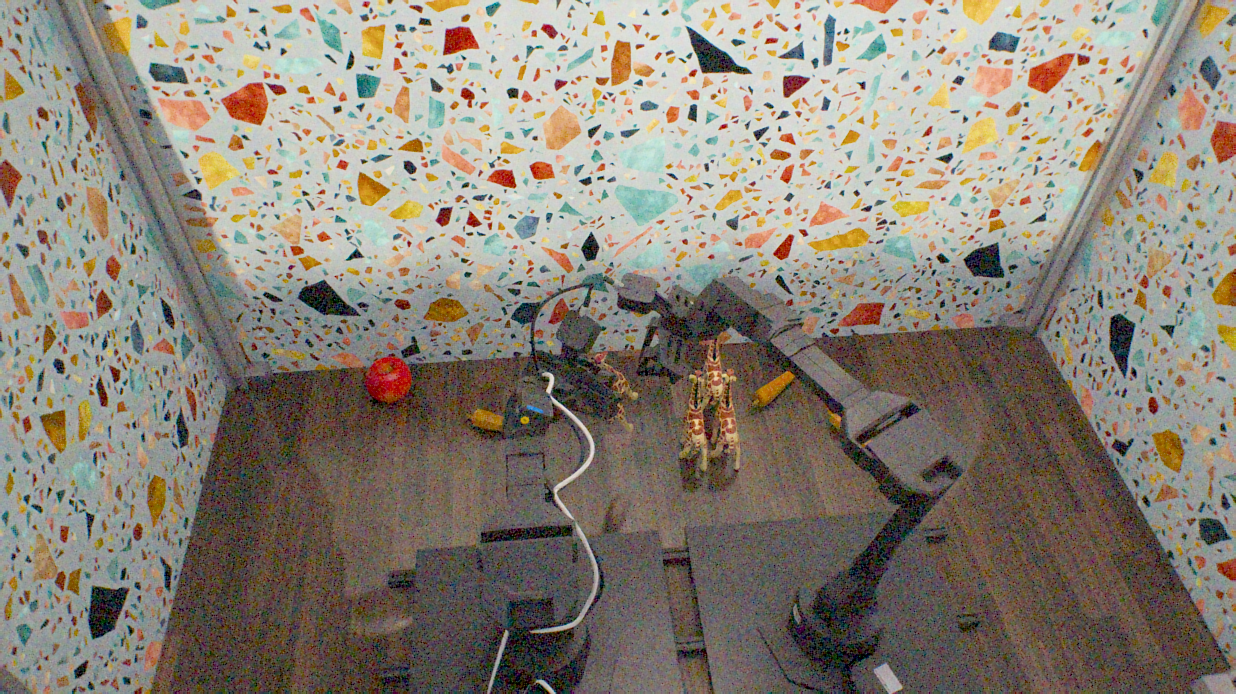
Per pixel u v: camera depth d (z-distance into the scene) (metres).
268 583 1.340
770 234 1.512
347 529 1.408
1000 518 1.442
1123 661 1.275
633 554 1.357
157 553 1.277
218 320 1.477
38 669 0.961
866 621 1.199
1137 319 1.437
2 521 0.917
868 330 1.721
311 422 1.556
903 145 1.402
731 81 1.286
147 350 1.289
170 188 1.313
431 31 1.182
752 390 1.625
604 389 1.198
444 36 1.189
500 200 1.401
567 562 0.864
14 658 0.919
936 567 1.378
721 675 1.228
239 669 1.247
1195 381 1.312
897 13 1.232
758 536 1.382
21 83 1.001
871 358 1.685
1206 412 1.293
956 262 1.608
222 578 1.344
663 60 1.250
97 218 1.164
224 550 1.378
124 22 1.126
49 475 1.012
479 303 1.560
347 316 1.550
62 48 1.096
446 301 1.548
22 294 0.981
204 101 1.221
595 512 1.439
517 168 1.359
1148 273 1.402
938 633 1.275
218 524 1.410
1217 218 1.246
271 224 1.387
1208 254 1.269
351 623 1.299
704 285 1.585
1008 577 1.368
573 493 1.463
